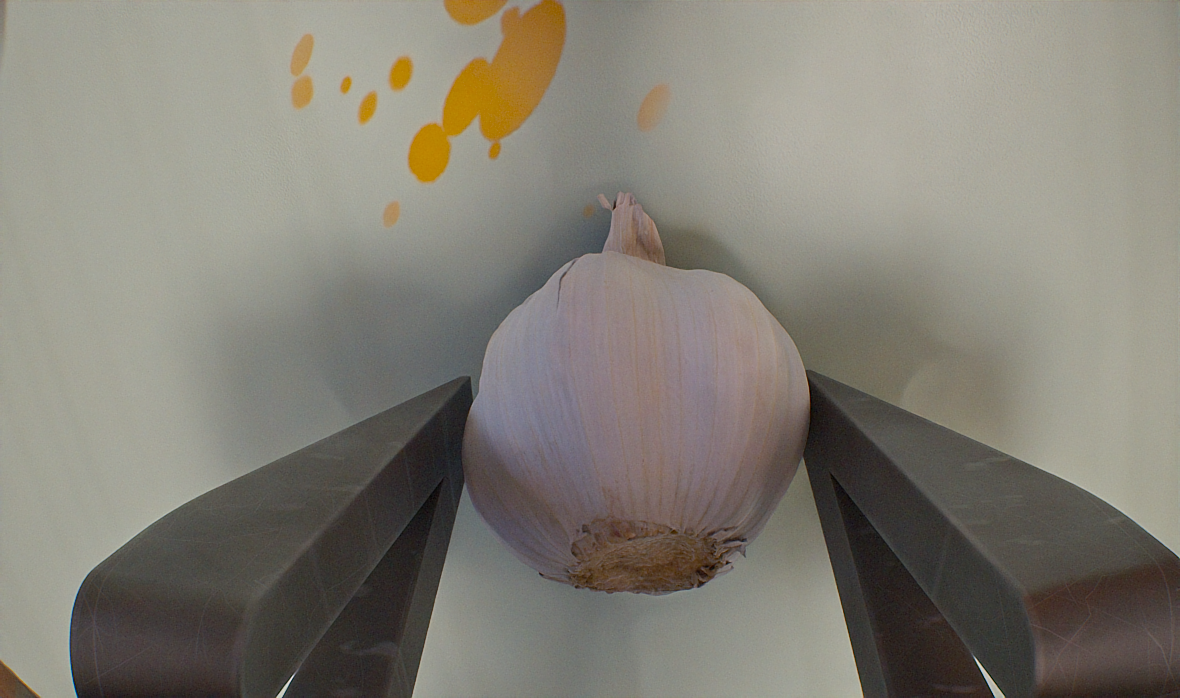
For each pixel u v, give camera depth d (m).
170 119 0.153
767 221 0.147
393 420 0.123
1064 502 0.086
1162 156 0.133
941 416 0.155
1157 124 0.131
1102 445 0.153
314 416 0.170
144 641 0.073
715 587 0.173
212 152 0.154
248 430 0.174
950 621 0.086
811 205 0.145
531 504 0.121
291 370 0.168
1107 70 0.130
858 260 0.147
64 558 0.194
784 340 0.130
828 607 0.172
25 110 0.155
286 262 0.160
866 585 0.116
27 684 0.216
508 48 0.142
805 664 0.177
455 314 0.159
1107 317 0.145
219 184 0.156
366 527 0.101
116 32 0.148
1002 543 0.080
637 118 0.144
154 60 0.149
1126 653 0.067
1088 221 0.139
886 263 0.147
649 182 0.147
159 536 0.086
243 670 0.072
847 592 0.122
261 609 0.076
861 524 0.122
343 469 0.106
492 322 0.159
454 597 0.181
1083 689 0.068
